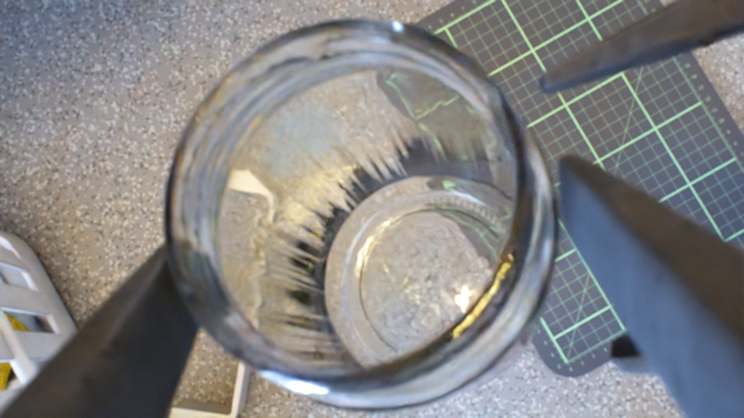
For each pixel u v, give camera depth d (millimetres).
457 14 487
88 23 496
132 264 483
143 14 495
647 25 122
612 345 143
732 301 62
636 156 478
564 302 472
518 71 483
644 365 132
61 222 486
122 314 91
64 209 487
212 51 492
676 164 477
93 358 82
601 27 484
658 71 481
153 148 488
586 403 470
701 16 118
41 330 467
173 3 495
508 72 483
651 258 75
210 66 492
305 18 493
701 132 478
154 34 494
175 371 101
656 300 74
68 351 84
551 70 131
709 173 476
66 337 455
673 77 481
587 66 128
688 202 475
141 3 496
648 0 485
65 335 455
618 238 84
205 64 492
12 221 487
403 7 492
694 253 72
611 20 484
